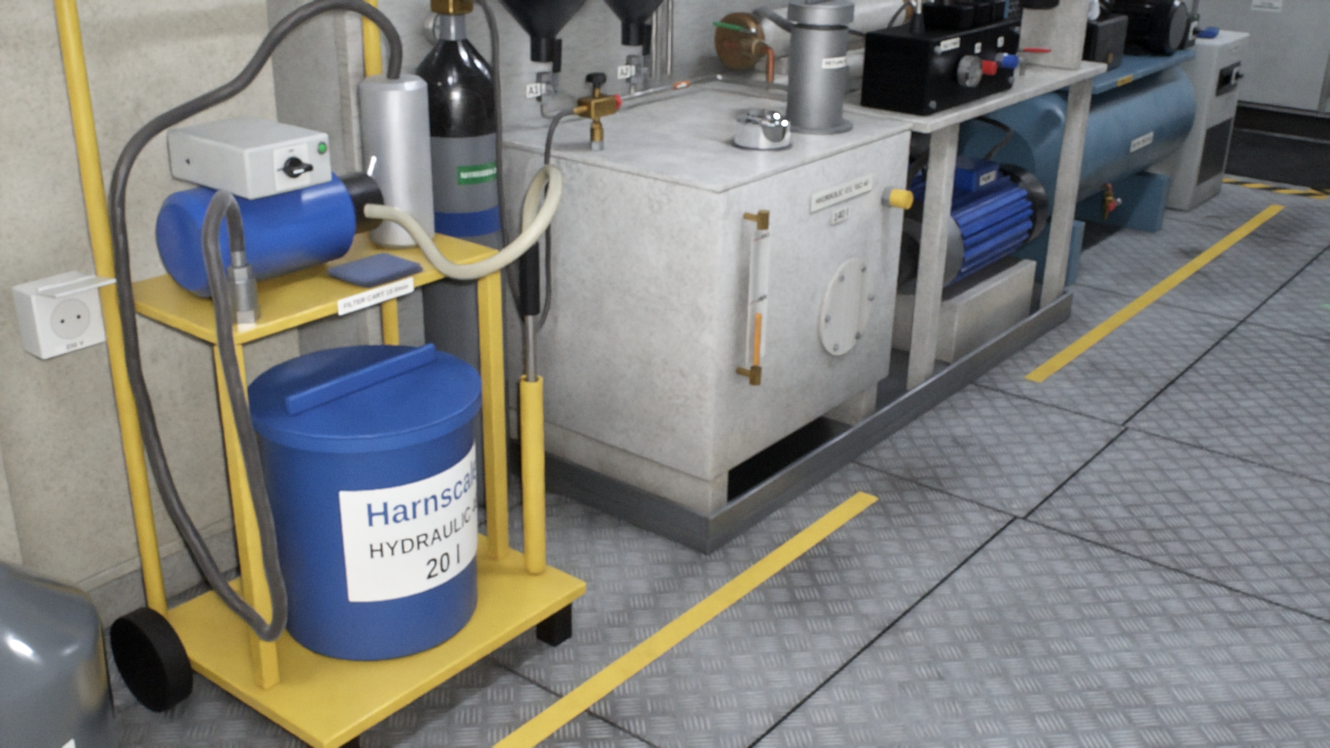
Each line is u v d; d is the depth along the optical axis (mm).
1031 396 2850
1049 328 3205
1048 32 2980
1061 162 3134
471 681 1886
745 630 2015
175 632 1768
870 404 2614
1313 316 3343
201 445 1946
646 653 1954
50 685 1378
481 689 1869
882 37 2486
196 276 1595
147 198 1776
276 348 2008
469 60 2072
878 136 2341
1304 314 3355
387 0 2151
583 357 2289
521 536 2264
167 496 1678
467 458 1760
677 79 2799
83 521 1825
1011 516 2359
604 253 2185
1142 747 1778
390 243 1825
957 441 2638
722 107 2530
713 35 2857
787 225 2179
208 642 1806
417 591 1745
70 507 1804
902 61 2475
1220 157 4320
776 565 2189
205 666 1758
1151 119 3676
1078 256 3523
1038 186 3108
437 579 1760
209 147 1568
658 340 2168
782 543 2257
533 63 2450
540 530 1952
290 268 1671
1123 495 2440
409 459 1668
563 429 2406
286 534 1727
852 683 1897
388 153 1775
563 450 2423
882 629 2024
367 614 1735
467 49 2078
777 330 2240
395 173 1787
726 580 2146
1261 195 4418
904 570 2184
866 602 2093
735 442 2227
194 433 1931
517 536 2263
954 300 2896
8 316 1667
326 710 1675
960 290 2957
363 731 1780
